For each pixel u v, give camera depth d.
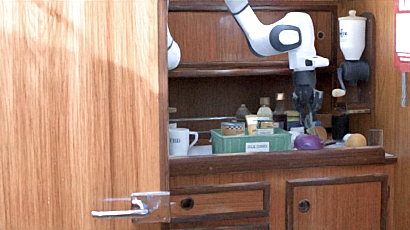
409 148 2.530
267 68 2.934
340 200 2.576
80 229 1.574
